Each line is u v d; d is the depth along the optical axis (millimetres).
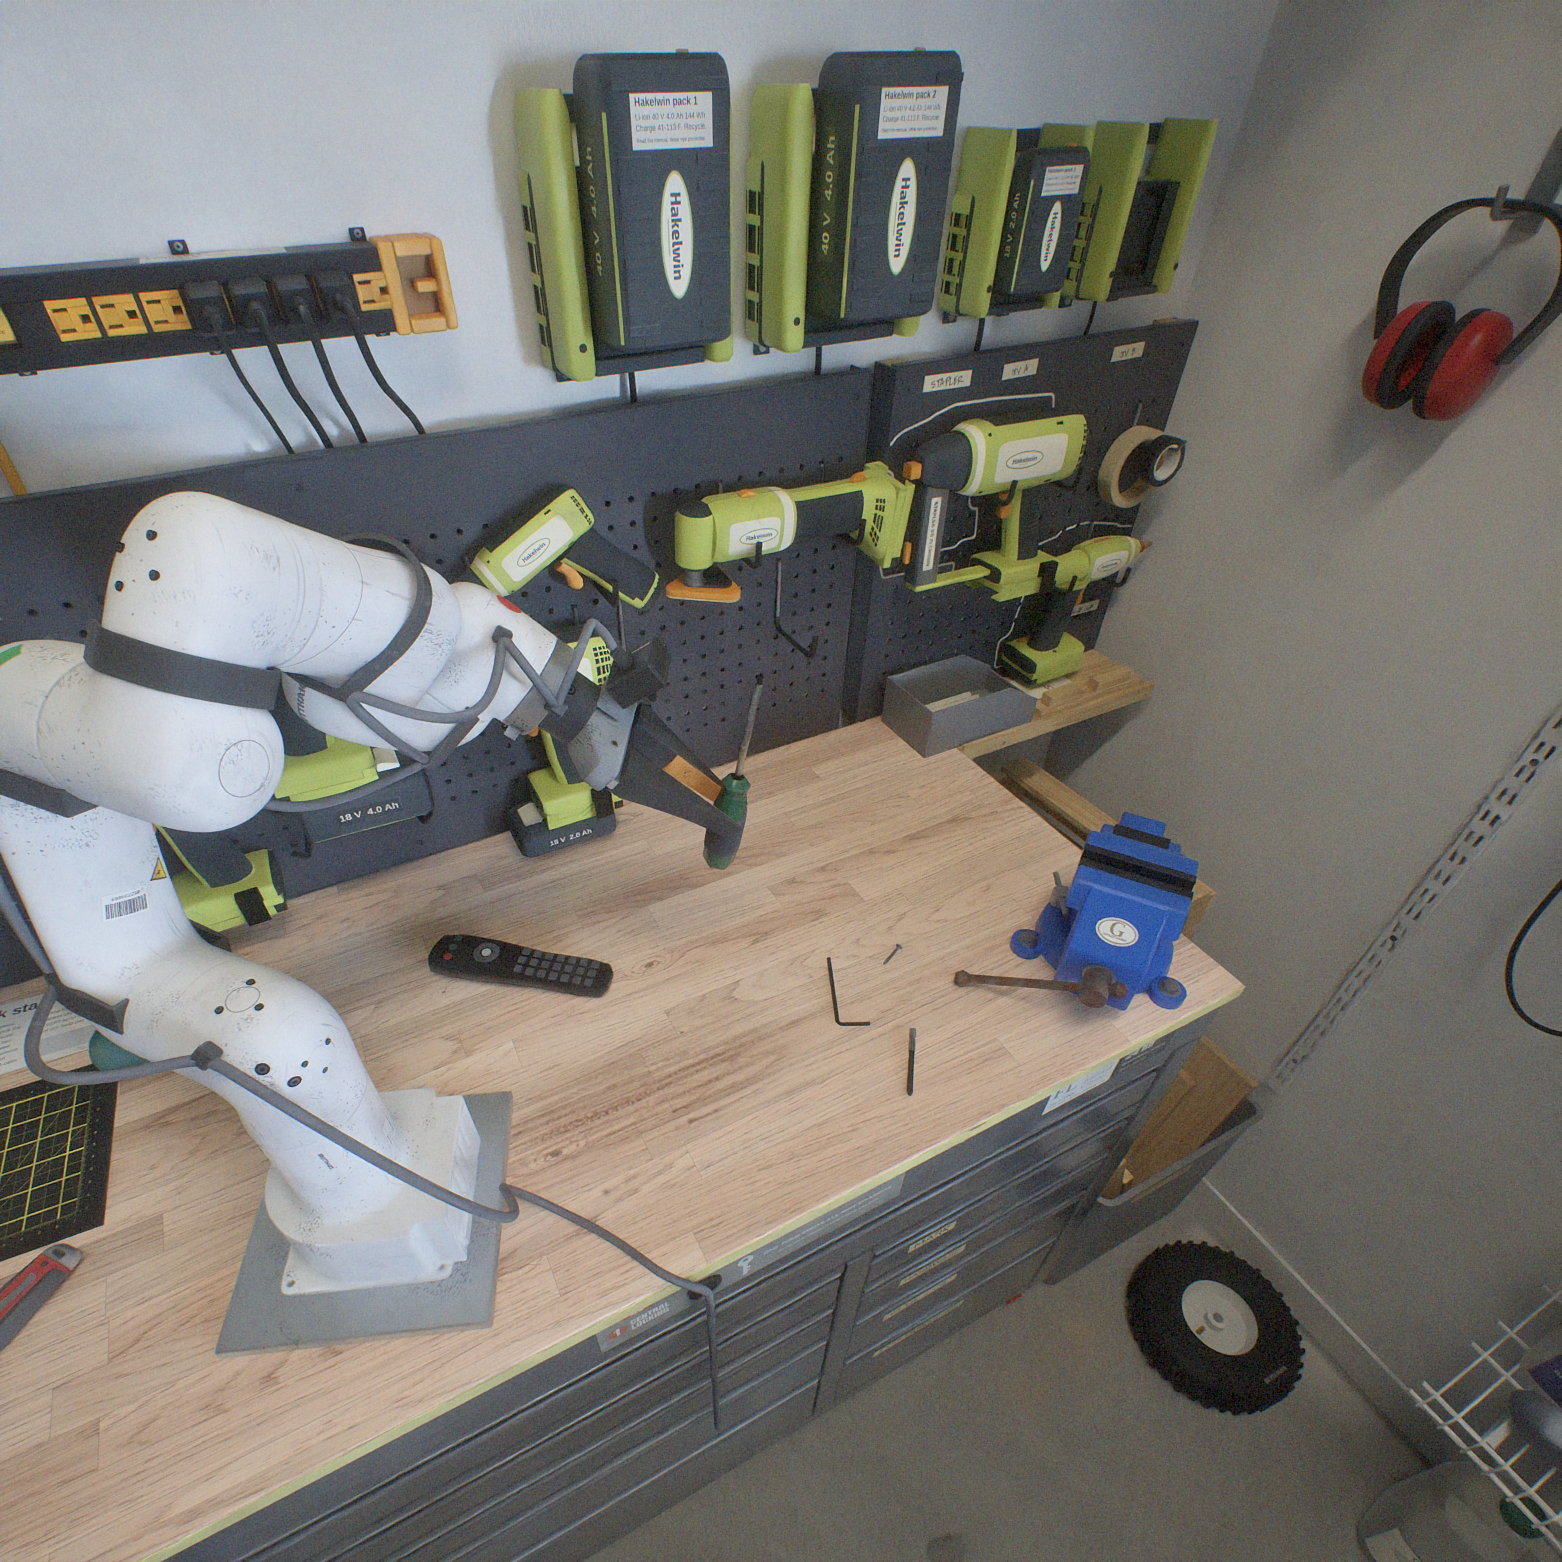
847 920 953
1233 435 1095
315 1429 600
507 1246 693
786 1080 803
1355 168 894
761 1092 794
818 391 897
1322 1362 1422
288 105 620
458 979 896
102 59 568
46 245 609
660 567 940
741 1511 1284
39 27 548
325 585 440
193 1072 512
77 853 489
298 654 448
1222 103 949
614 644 616
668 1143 758
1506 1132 1068
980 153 828
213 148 617
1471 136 807
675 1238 696
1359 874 1131
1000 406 1013
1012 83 836
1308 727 1129
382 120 648
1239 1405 1331
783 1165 741
